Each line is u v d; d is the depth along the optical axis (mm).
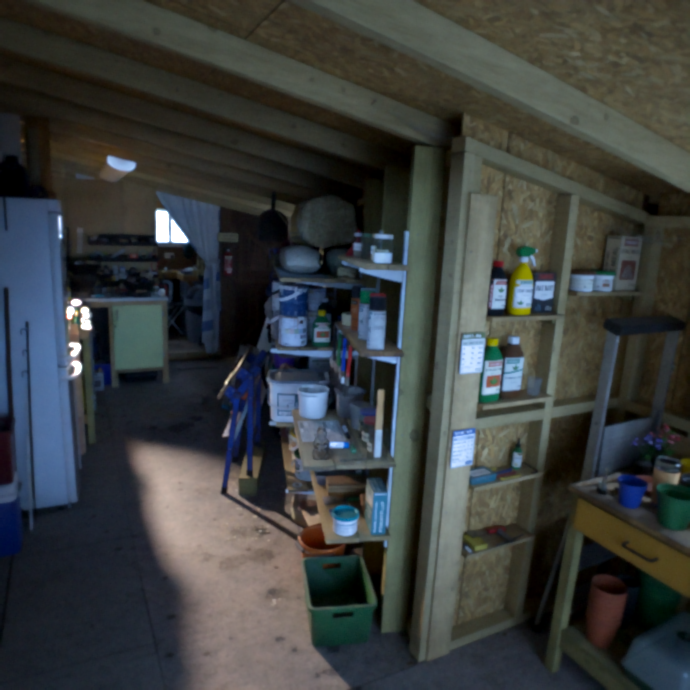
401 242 2467
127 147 3702
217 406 5341
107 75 2000
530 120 1801
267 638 2340
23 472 3124
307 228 2816
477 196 1853
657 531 1729
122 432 4561
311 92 1752
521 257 2027
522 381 2262
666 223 2207
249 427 3513
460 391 2004
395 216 2437
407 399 2176
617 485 2055
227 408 4513
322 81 1760
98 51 1969
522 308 2047
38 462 3150
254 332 7434
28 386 3009
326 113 2234
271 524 3264
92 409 4244
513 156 1901
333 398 3258
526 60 1375
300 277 2713
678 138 1653
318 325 2929
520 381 2144
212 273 7027
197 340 7668
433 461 2072
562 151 2052
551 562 2624
